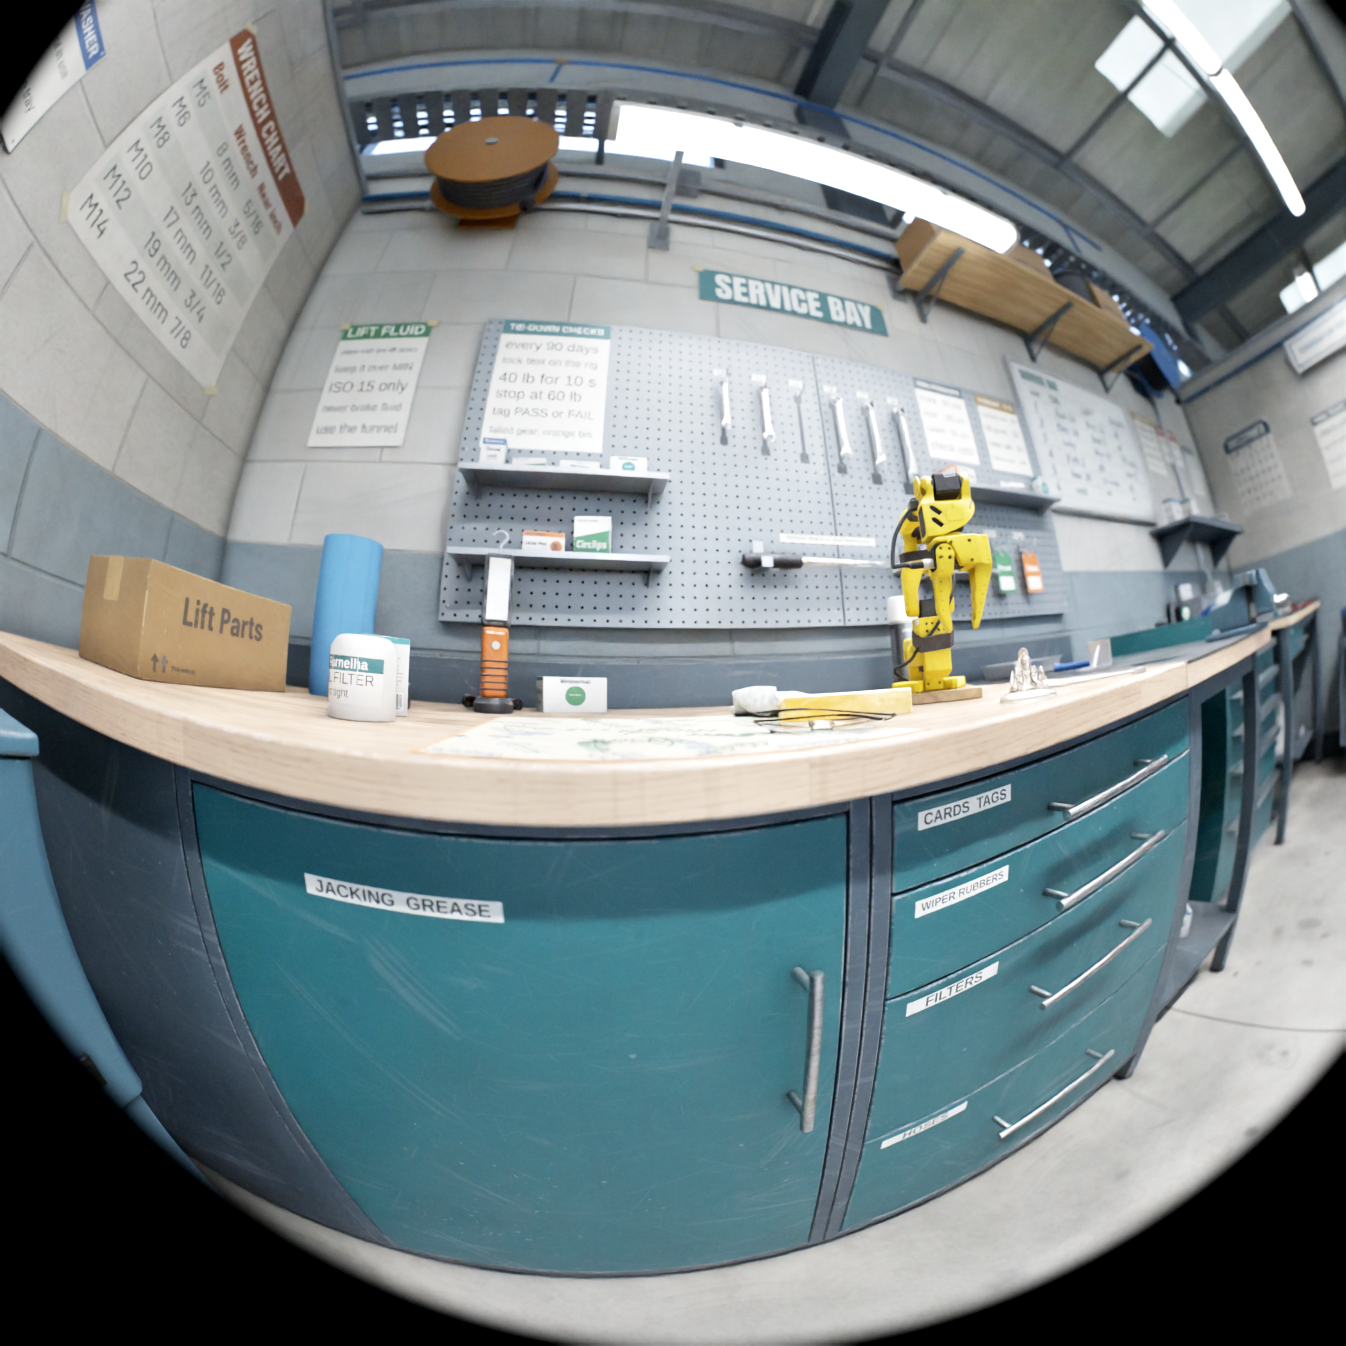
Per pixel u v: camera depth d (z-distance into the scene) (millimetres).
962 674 1114
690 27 1756
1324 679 1061
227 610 452
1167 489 1745
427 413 995
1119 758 430
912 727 390
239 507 811
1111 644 1138
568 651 933
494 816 252
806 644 1058
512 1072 211
